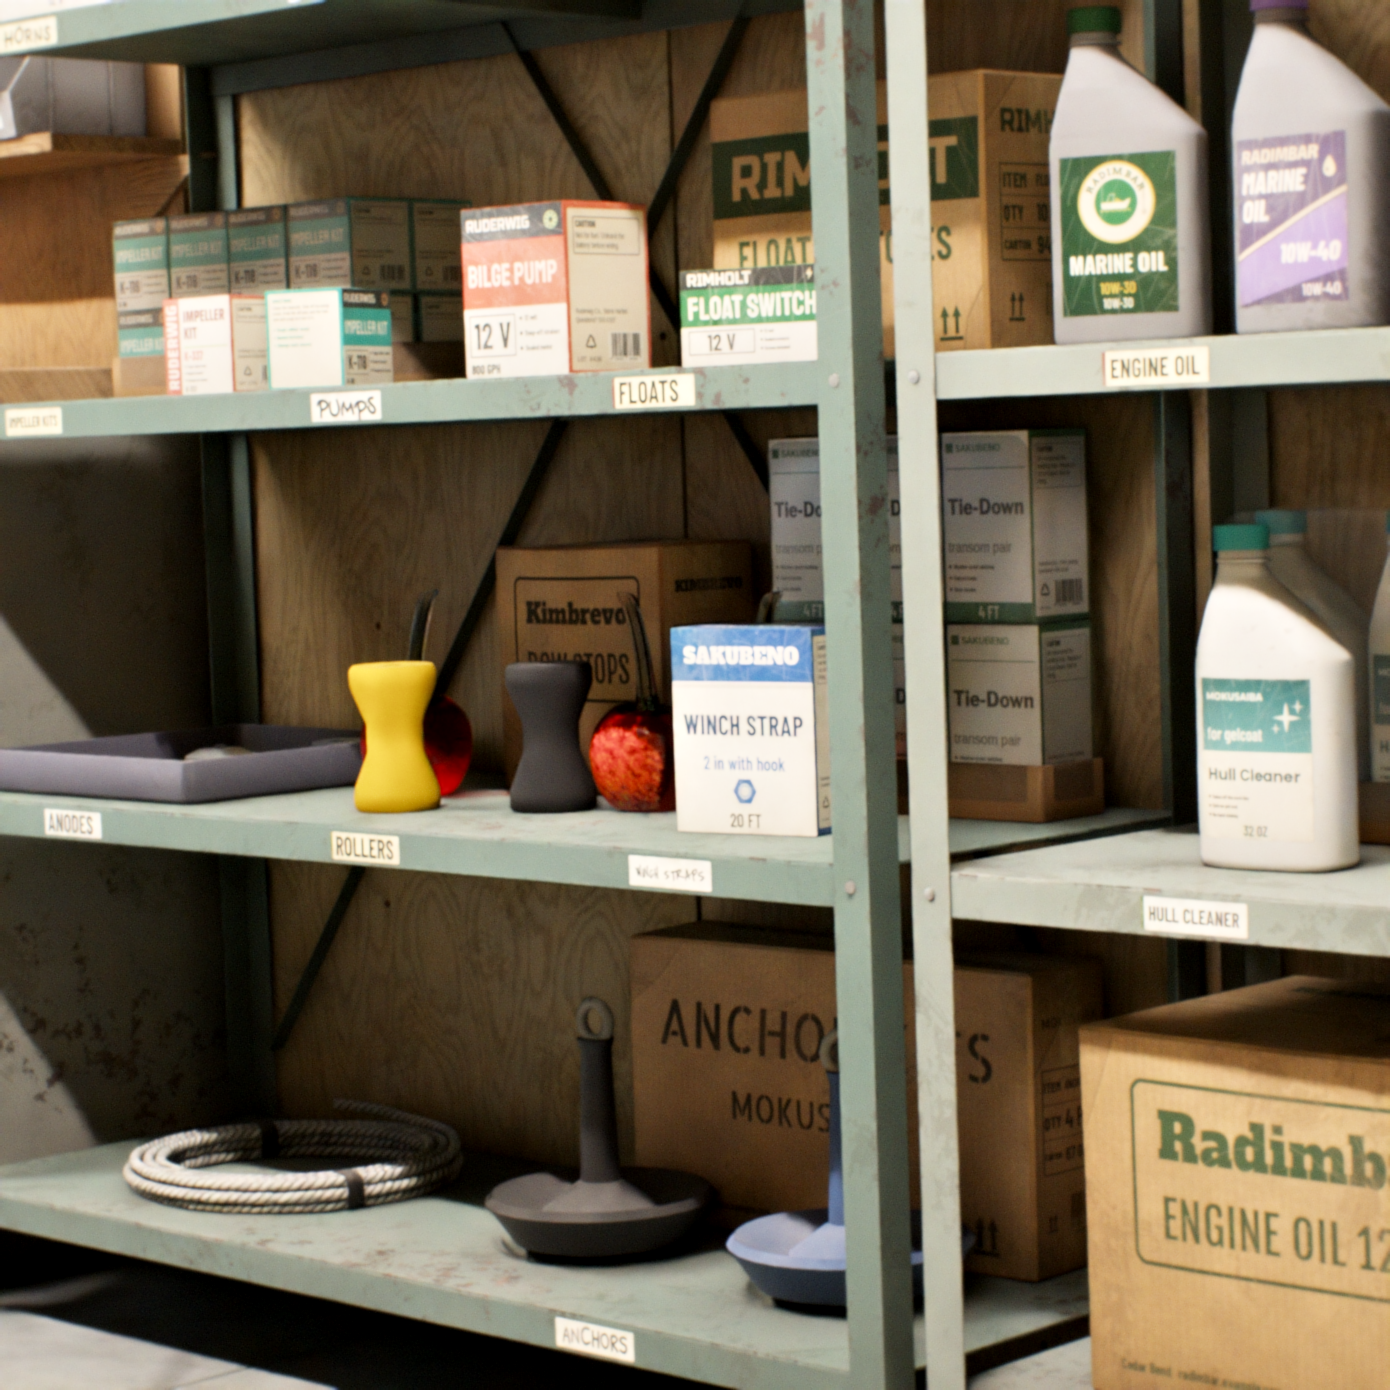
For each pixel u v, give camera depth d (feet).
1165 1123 7.963
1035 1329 8.755
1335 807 7.815
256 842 9.828
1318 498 8.873
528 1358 10.306
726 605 10.012
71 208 12.277
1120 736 9.359
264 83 11.528
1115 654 9.350
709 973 9.920
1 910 11.391
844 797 8.280
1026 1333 8.729
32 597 11.447
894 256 8.049
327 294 9.848
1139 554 9.271
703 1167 9.982
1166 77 8.995
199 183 11.718
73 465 11.549
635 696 9.954
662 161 10.365
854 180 8.150
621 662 9.982
